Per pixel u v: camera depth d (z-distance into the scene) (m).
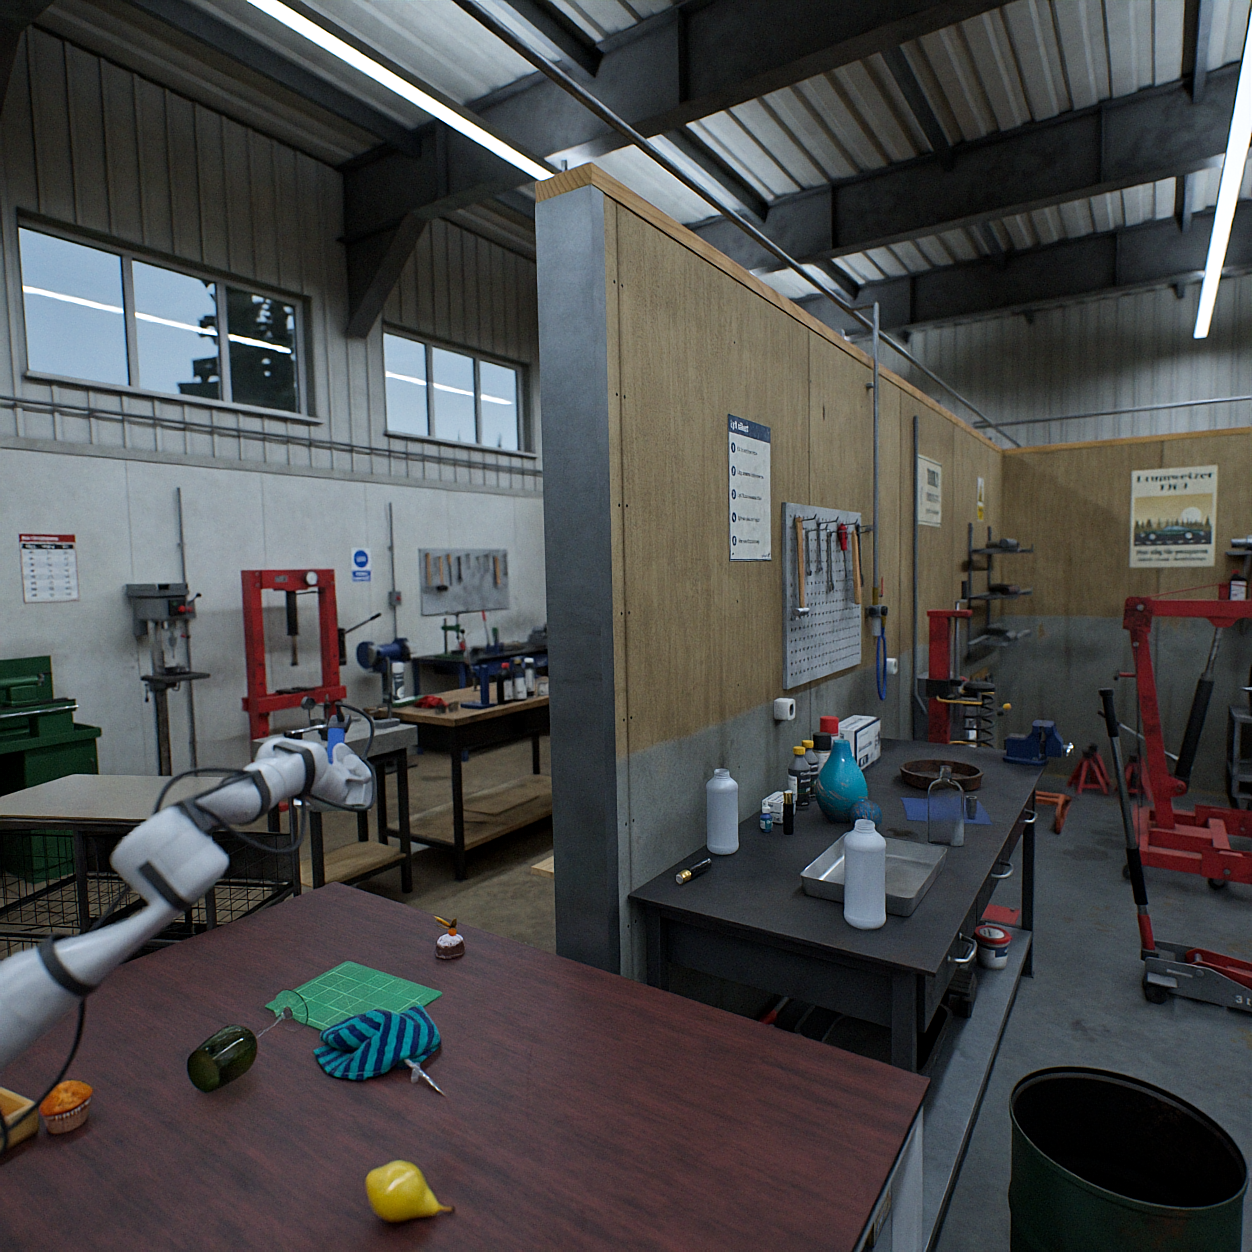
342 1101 1.365
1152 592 5.786
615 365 1.806
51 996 0.869
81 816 2.114
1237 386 9.590
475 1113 1.328
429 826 4.660
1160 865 4.027
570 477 1.794
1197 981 2.954
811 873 1.921
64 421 4.975
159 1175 1.205
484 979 1.763
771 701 2.589
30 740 4.336
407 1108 1.344
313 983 1.756
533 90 5.454
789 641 2.661
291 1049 1.518
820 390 2.897
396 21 4.846
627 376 1.848
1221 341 9.643
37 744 4.364
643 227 1.890
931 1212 1.820
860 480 3.309
